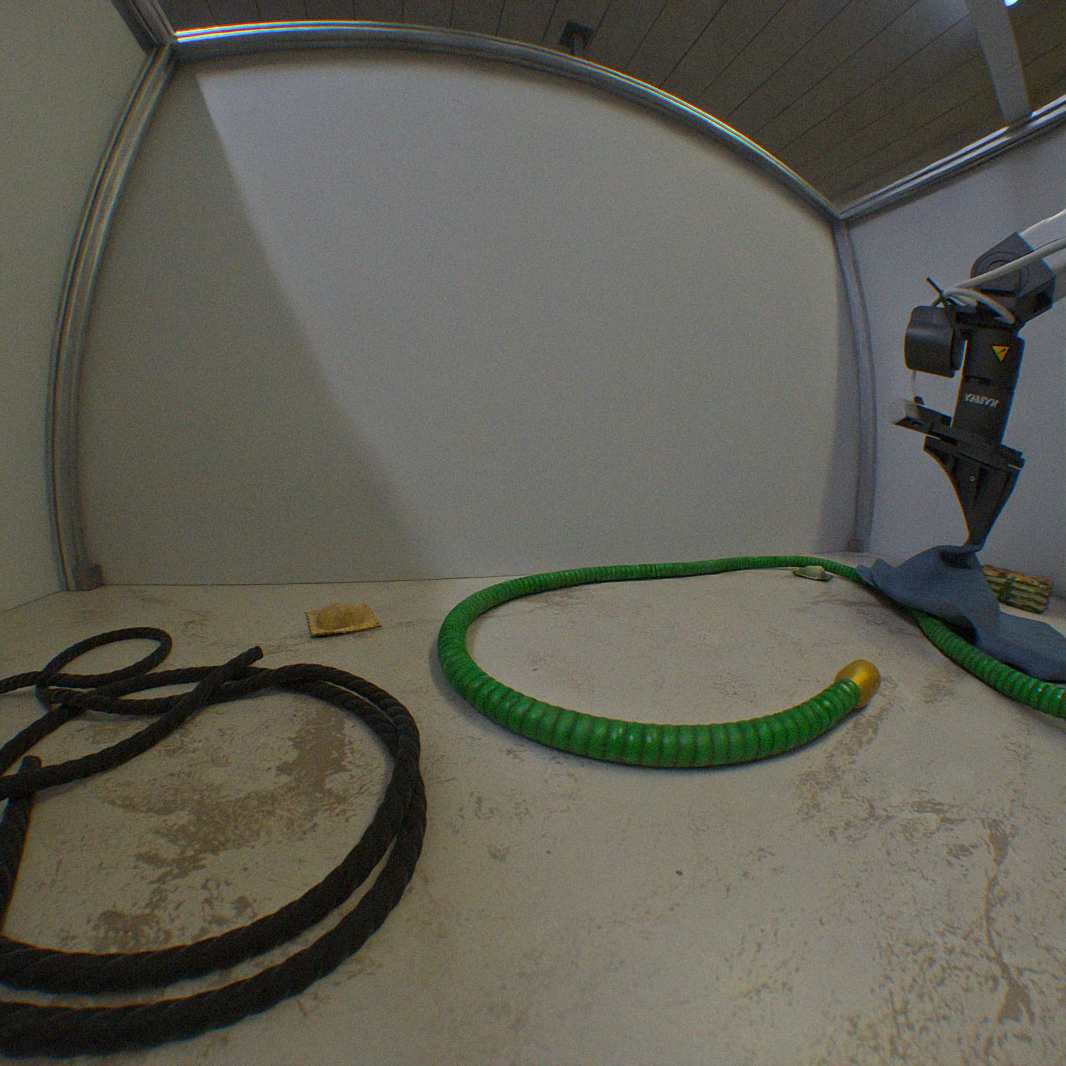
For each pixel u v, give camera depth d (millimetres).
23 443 137
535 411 362
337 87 193
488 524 370
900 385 454
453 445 345
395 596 304
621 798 98
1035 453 218
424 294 306
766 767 102
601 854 77
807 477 507
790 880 55
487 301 325
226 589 284
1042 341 166
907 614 229
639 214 347
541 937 52
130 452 235
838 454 530
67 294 139
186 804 65
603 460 393
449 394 334
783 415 468
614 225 342
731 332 415
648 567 375
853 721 115
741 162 370
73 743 61
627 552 422
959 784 58
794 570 418
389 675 173
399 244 285
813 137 763
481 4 407
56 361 154
